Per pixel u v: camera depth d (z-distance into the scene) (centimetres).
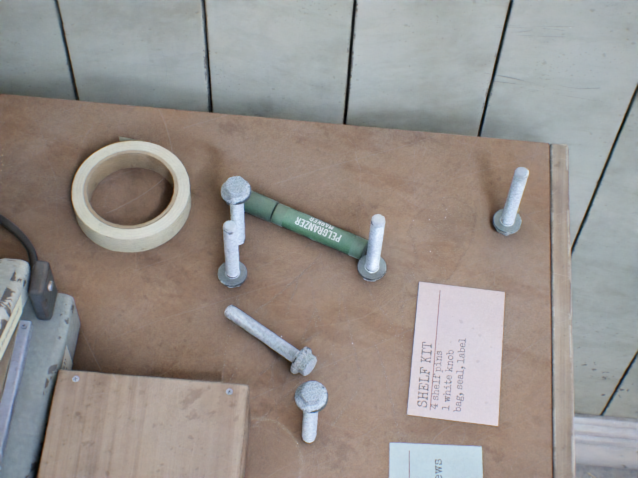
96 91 129.6
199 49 122.3
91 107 120.3
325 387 106.2
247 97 128.3
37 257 110.0
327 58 121.9
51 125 119.1
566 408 106.0
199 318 109.1
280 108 129.5
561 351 108.7
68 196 115.1
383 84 124.6
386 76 123.5
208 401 97.4
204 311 109.5
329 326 109.2
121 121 119.6
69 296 103.6
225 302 110.0
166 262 111.9
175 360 107.0
